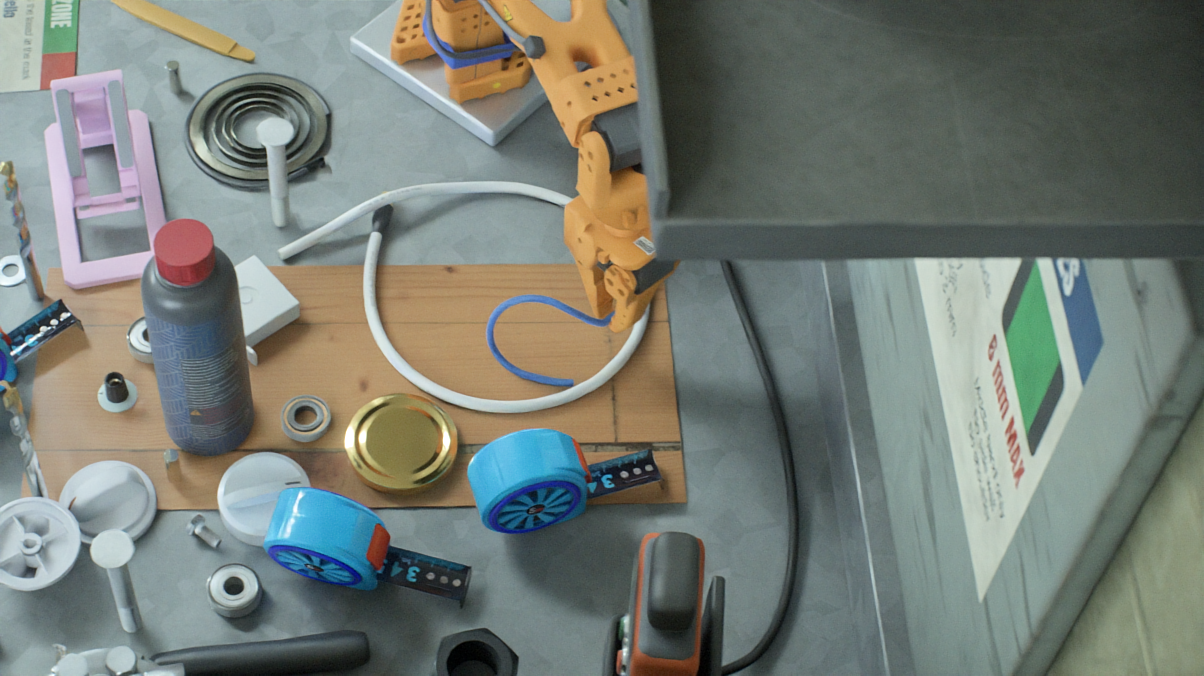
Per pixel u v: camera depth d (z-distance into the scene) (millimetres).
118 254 1303
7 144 1352
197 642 1140
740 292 1312
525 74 1384
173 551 1175
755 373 1280
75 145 1281
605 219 1151
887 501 1107
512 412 1245
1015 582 869
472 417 1244
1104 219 613
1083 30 662
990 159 624
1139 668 763
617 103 1125
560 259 1325
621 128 1122
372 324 1273
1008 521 878
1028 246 619
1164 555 738
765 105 630
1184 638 717
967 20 660
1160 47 660
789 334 1301
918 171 618
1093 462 768
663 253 611
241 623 1150
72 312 1271
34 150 1351
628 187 1143
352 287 1298
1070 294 793
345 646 1124
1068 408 796
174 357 1126
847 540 1191
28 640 1132
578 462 1165
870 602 1131
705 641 1071
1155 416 705
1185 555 717
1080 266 781
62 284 1283
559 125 1395
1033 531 843
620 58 1150
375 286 1299
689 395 1267
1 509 1149
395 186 1352
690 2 656
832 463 1233
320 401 1236
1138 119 639
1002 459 887
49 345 1254
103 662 1045
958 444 960
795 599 1184
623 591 1180
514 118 1378
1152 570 751
